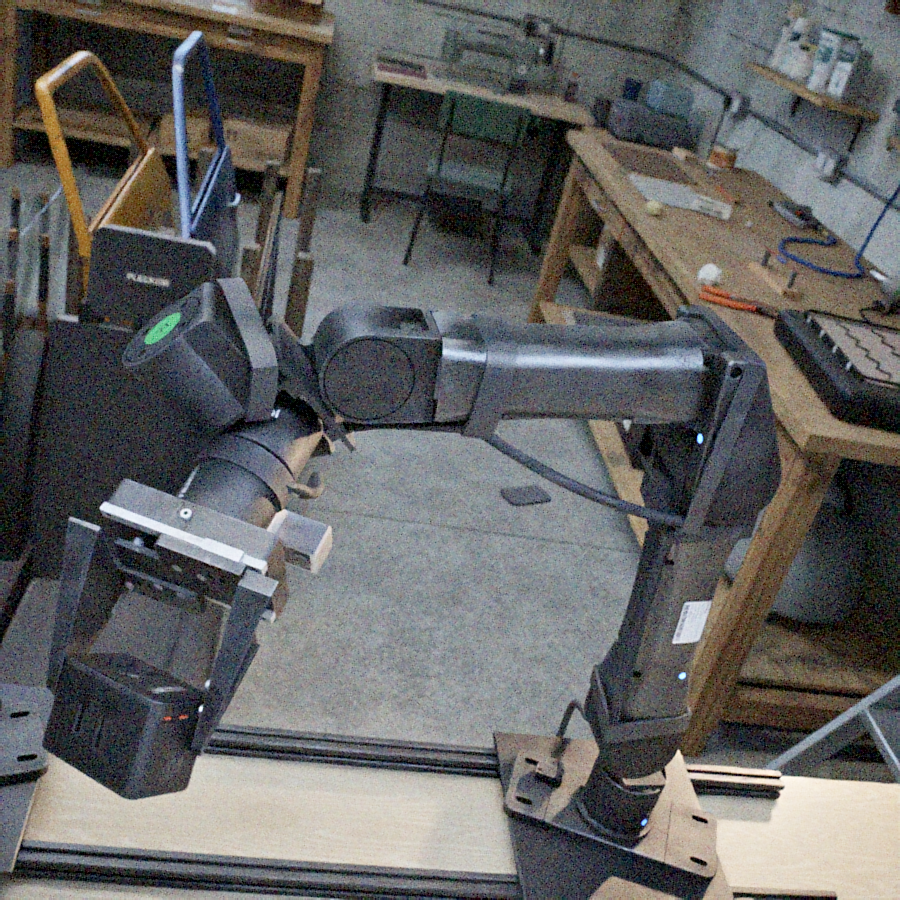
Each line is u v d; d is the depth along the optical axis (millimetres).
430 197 5347
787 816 981
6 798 774
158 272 2047
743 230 3152
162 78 5264
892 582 2877
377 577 2682
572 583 2857
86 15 4471
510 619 2654
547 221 5845
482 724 2299
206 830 823
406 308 631
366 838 852
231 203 3304
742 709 2306
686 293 2564
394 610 2580
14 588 2071
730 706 2298
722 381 625
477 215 5329
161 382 571
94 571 564
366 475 3108
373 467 3157
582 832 862
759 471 664
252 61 5262
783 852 940
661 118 4616
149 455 2151
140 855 766
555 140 5269
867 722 1886
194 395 576
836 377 1989
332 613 2516
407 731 2229
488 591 2737
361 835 853
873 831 988
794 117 3867
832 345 2092
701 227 3062
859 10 3495
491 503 3129
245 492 584
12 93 4607
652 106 4669
